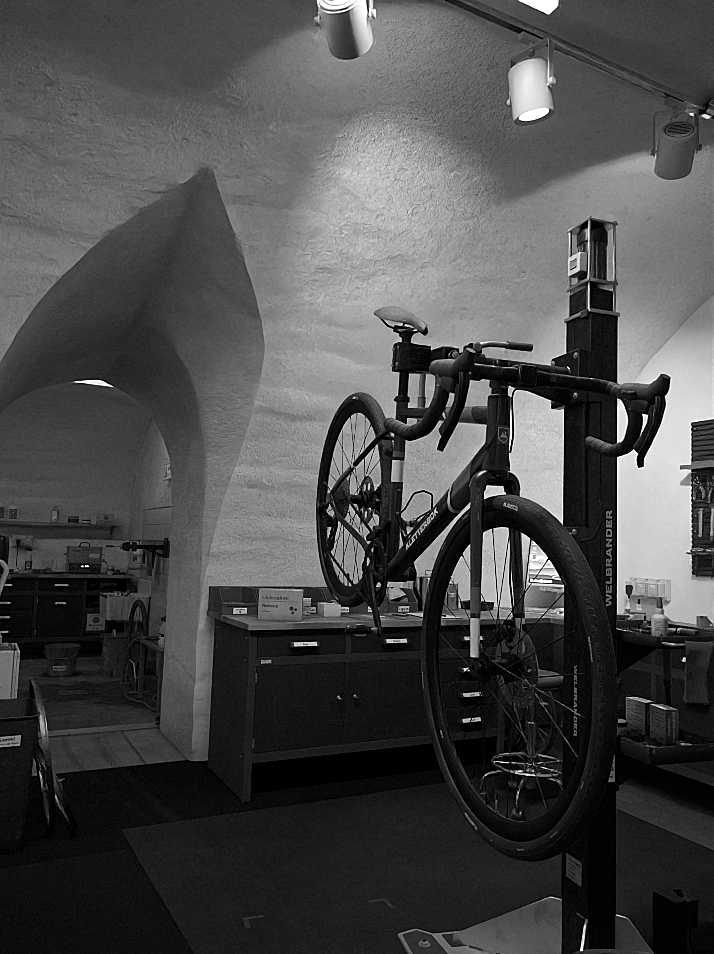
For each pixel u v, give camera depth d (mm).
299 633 3671
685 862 2976
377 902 2557
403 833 3179
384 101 2882
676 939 2200
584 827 1216
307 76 2745
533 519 1375
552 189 3449
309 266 3553
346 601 2346
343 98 2850
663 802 3702
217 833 3111
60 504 7948
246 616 3875
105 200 3045
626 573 4802
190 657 4257
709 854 3064
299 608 3727
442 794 3697
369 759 4272
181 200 3198
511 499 1460
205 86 2723
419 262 3686
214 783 3761
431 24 2559
